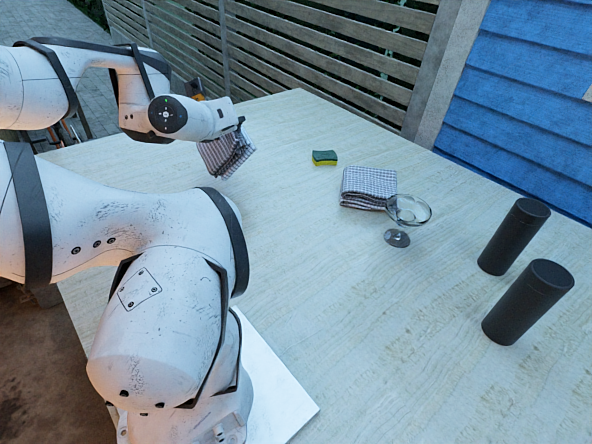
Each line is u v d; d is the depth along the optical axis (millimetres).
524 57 1109
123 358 251
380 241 928
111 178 1070
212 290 316
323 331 712
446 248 923
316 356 670
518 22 1084
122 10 4187
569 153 1111
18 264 272
